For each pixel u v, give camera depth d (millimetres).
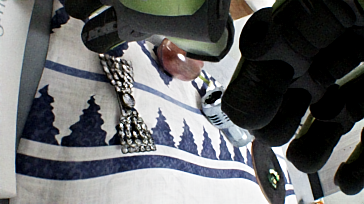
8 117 68
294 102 71
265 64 58
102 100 161
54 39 149
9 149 66
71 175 121
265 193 286
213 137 252
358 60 61
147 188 156
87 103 150
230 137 265
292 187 388
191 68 220
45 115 124
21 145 106
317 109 78
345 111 72
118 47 197
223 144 262
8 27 72
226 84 347
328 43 52
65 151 124
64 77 144
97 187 130
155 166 170
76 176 123
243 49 63
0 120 63
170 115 212
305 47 53
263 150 335
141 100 192
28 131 112
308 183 493
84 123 142
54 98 133
